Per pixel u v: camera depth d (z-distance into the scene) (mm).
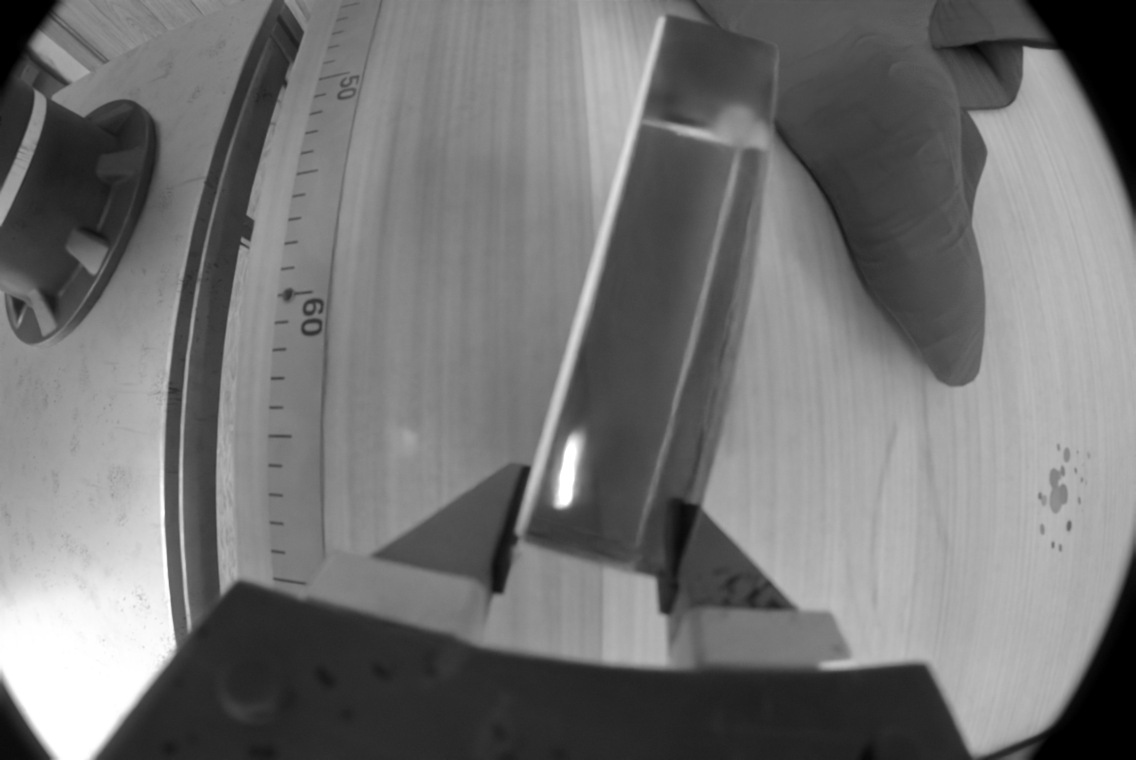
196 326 246
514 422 142
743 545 133
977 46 141
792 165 148
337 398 147
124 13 621
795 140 138
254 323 152
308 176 158
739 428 138
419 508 141
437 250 151
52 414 225
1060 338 132
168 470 218
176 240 231
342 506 142
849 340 139
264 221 157
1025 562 122
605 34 159
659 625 132
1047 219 138
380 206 154
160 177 239
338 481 143
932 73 102
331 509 142
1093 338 130
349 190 156
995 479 128
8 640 207
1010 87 138
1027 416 130
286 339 150
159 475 213
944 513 129
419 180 155
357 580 56
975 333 112
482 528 73
